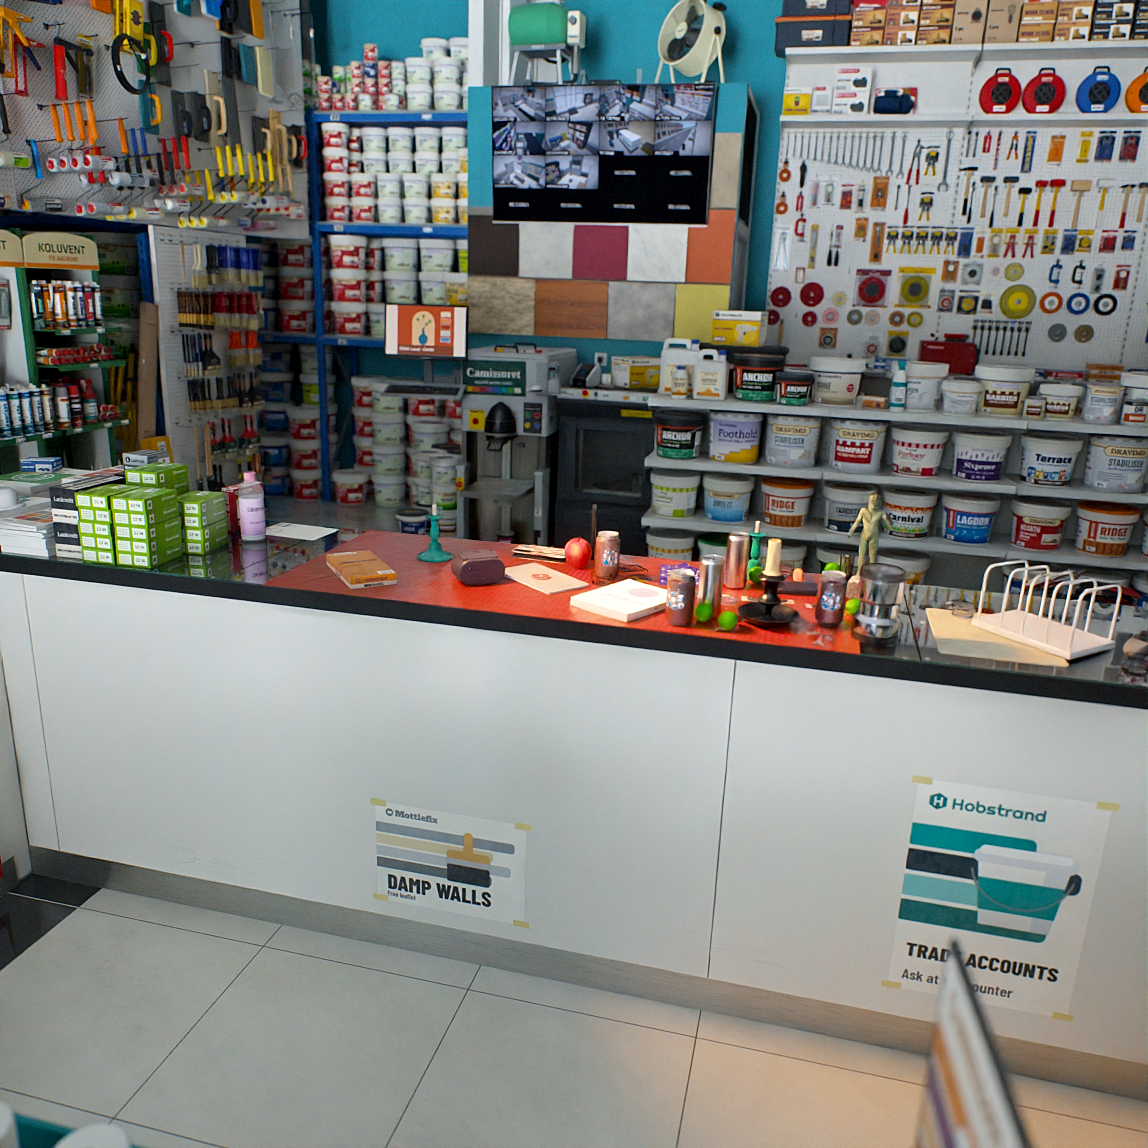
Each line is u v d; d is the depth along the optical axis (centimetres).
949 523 531.8
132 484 266.0
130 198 538.1
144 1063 225.6
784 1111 218.6
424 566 263.5
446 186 712.9
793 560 552.0
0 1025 235.5
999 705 208.9
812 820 226.9
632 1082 225.1
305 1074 224.1
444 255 760.5
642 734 231.8
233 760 264.4
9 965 255.9
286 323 773.1
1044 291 681.7
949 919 225.0
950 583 573.4
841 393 532.5
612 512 624.0
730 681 222.6
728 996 245.4
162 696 264.5
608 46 717.1
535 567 262.7
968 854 219.6
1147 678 204.7
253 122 642.4
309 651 248.8
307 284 768.7
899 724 215.5
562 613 229.3
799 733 221.9
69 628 266.2
